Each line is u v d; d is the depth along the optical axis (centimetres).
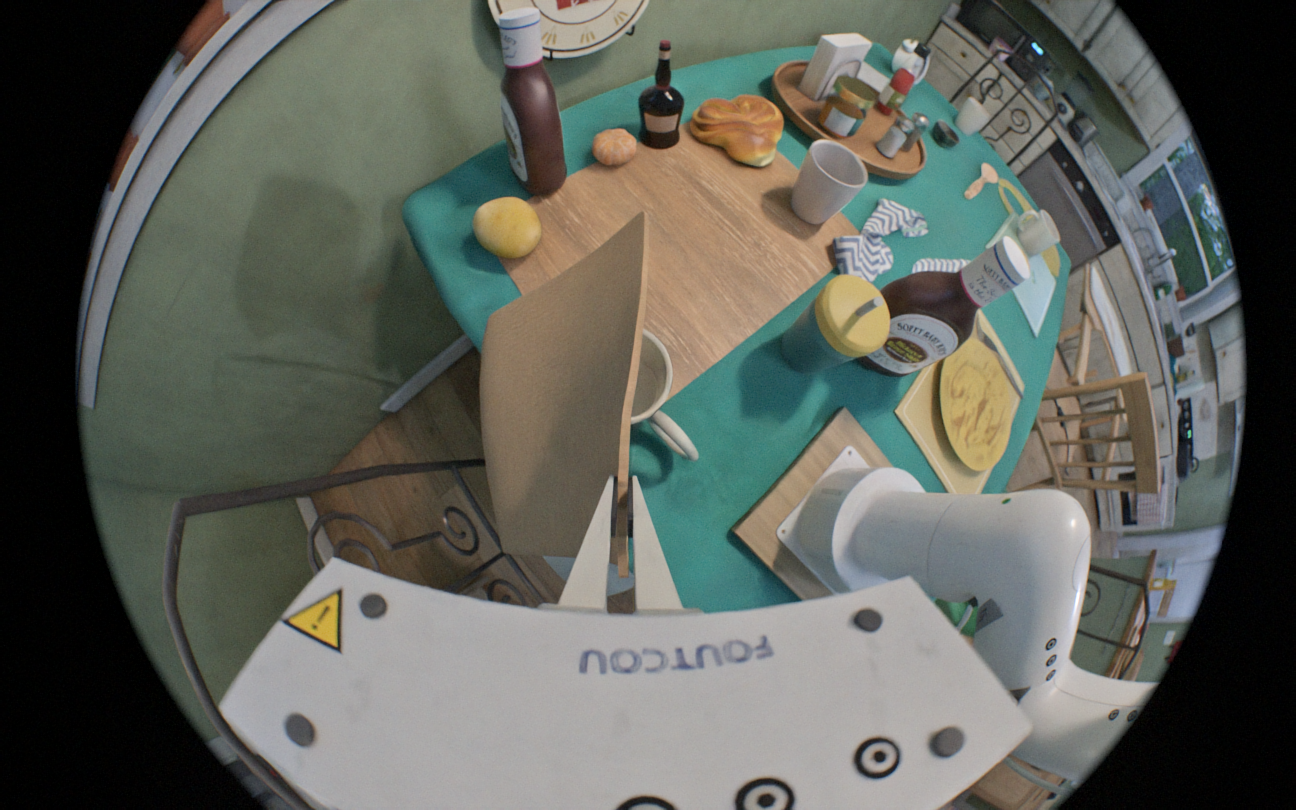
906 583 6.1
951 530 16.7
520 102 28.6
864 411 39.6
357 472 31.3
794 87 49.8
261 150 20.9
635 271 21.1
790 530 33.8
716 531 35.3
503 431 28.3
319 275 47.5
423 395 107.6
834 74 42.8
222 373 35.7
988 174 56.6
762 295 41.7
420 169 49.5
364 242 51.8
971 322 25.9
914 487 28.7
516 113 29.6
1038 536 10.1
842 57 40.1
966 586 14.0
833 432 37.0
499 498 28.5
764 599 33.9
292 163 27.6
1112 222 60.7
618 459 15.9
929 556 17.6
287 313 45.7
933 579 16.8
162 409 19.6
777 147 48.4
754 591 34.1
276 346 47.4
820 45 38.8
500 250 36.2
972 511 16.0
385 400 97.5
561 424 23.4
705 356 39.4
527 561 99.0
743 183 45.6
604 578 9.1
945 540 16.7
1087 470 125.3
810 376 40.0
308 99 22.2
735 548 35.0
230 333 33.9
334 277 51.2
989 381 41.2
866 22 73.4
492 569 97.1
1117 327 49.9
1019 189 58.8
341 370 71.2
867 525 25.8
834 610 5.7
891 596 5.8
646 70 62.2
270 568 54.3
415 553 95.0
